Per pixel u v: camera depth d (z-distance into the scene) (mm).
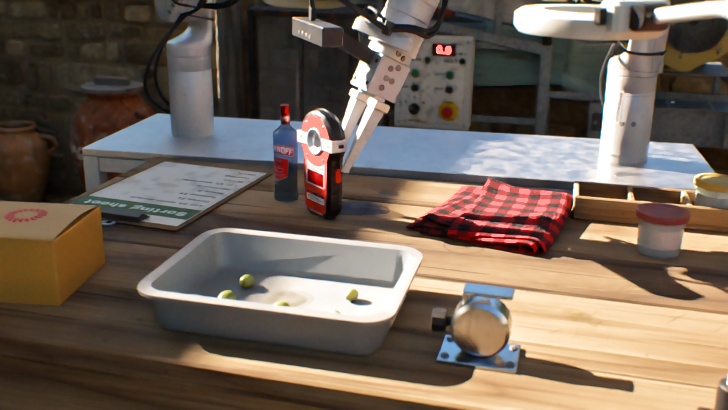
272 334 826
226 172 1431
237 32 3482
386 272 973
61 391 903
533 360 814
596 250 1110
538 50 2702
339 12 2748
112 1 3726
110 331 859
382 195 1332
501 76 2818
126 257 1059
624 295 968
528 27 777
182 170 1439
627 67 1495
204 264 982
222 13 3445
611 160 1557
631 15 727
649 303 950
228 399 846
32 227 921
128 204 1252
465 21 3072
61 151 4035
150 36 3709
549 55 2695
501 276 1018
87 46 3808
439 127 2794
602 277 1020
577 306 938
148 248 1090
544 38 2688
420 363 805
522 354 826
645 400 746
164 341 840
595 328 885
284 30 3171
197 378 800
